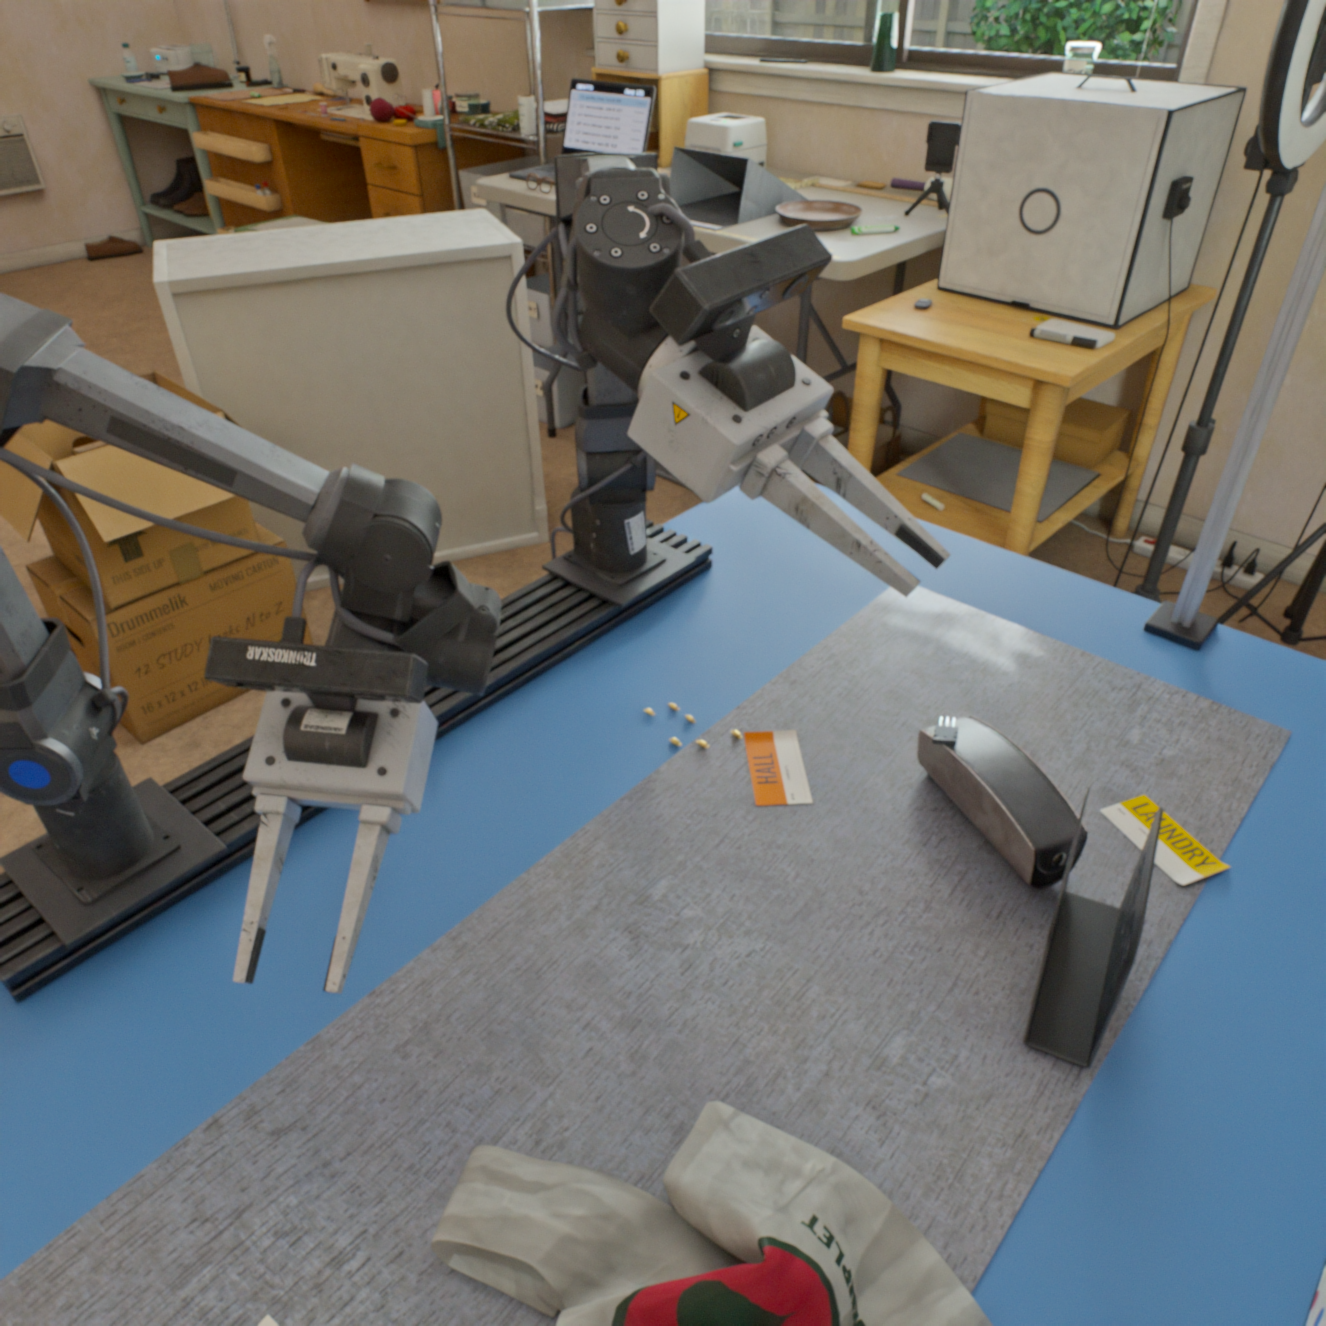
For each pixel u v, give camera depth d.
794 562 1.223
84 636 1.929
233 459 0.592
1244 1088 0.669
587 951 0.763
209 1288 0.577
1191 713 0.982
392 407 2.337
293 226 3.798
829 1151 0.637
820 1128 0.649
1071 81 2.170
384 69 3.592
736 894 0.806
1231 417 2.410
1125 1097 0.665
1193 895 0.800
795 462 0.599
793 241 0.557
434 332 2.279
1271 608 2.383
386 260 2.140
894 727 0.970
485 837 0.861
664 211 0.530
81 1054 0.699
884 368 2.220
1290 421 2.327
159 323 4.193
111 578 1.846
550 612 1.085
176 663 2.012
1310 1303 0.565
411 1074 0.683
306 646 0.590
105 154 4.939
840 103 2.732
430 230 2.310
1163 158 1.890
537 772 0.926
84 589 1.934
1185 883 0.804
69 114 4.766
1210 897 0.799
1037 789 0.804
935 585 1.177
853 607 1.142
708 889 0.810
